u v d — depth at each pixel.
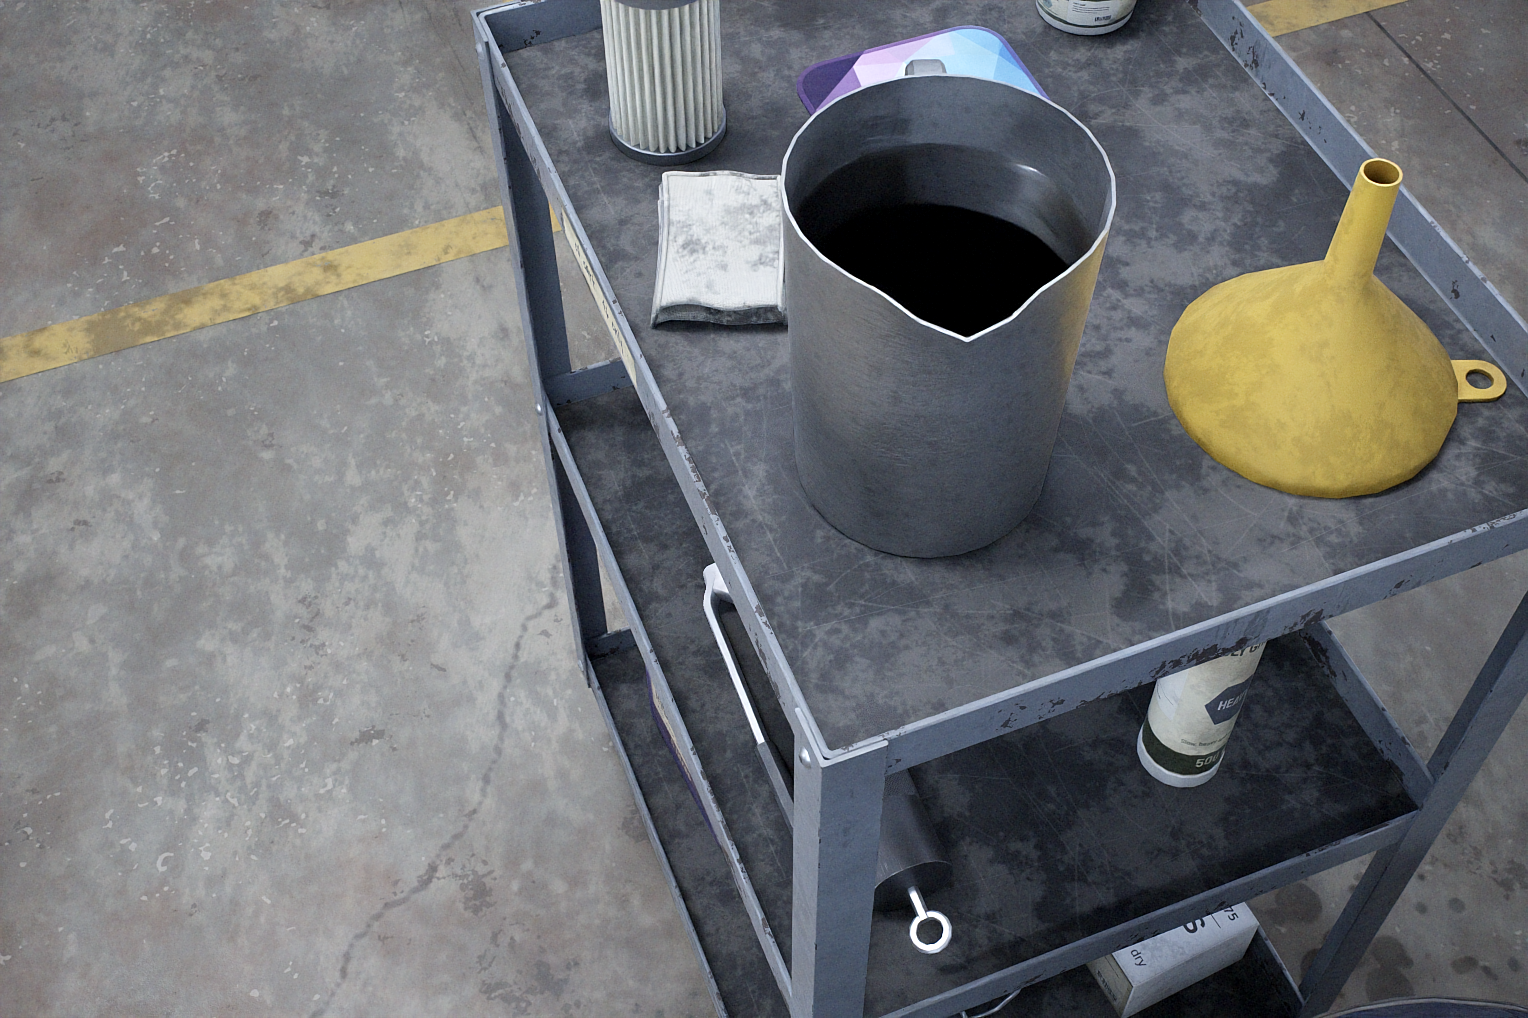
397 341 2.116
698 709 1.227
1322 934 1.654
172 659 1.847
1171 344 0.952
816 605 0.868
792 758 1.203
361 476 1.992
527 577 1.907
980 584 0.874
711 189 1.014
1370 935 1.297
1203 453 0.923
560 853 1.710
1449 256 0.976
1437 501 0.903
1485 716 1.041
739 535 0.894
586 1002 1.620
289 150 2.322
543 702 1.812
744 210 1.005
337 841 1.720
